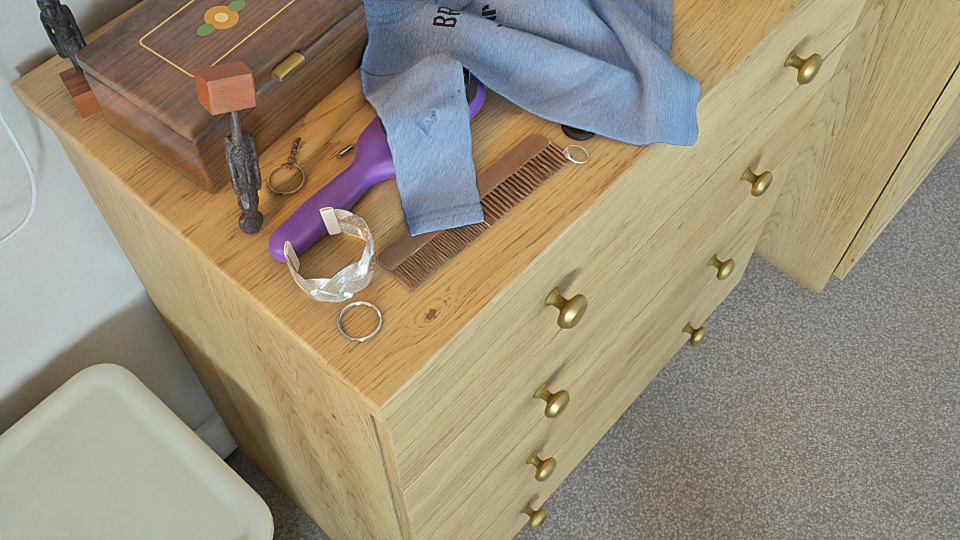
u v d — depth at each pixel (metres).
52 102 0.773
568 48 0.772
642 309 1.124
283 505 1.462
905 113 1.281
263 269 0.681
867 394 1.558
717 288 1.461
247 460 1.502
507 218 0.705
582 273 0.838
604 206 0.732
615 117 0.753
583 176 0.726
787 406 1.547
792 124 1.166
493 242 0.693
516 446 1.036
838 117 1.368
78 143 0.749
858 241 1.507
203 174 0.697
